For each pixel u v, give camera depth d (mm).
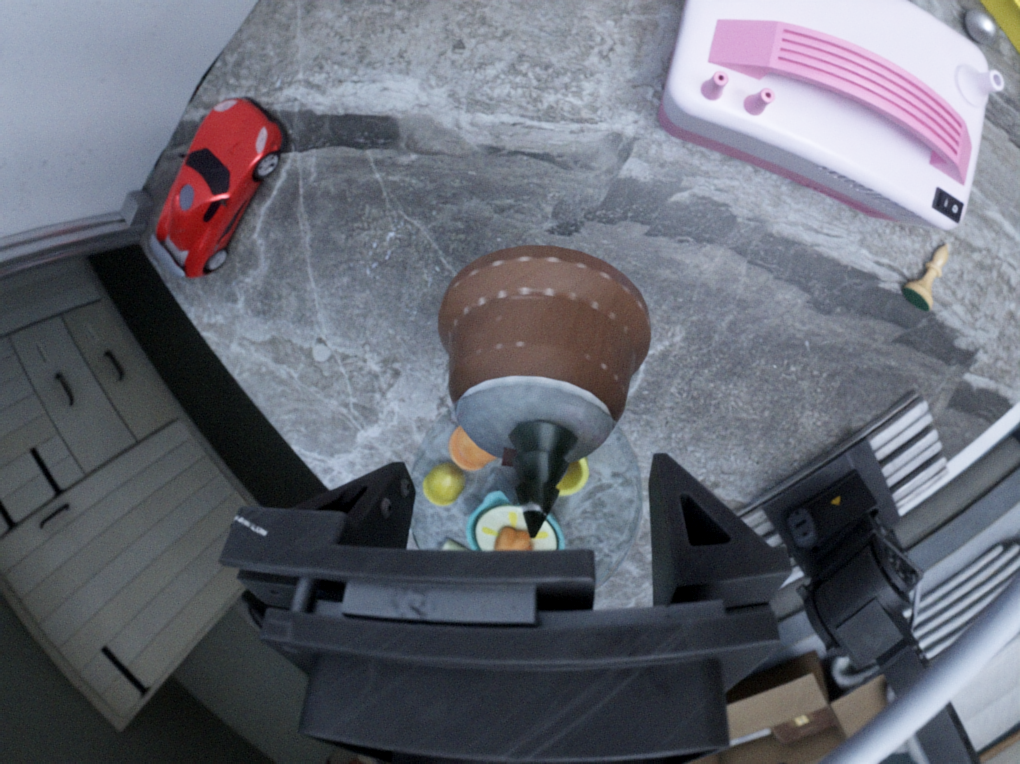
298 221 520
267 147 458
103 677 993
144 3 295
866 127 238
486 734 72
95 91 343
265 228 534
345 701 78
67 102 318
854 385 432
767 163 348
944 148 193
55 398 1330
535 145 432
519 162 442
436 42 410
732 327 449
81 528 1210
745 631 76
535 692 77
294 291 556
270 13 426
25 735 520
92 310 1631
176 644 1277
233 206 490
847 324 414
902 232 363
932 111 188
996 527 613
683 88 267
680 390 486
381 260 514
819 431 461
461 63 415
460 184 463
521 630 83
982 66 180
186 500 1632
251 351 607
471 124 437
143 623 1223
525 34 390
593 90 398
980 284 348
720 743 65
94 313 1635
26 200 366
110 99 372
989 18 203
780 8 224
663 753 65
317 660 85
